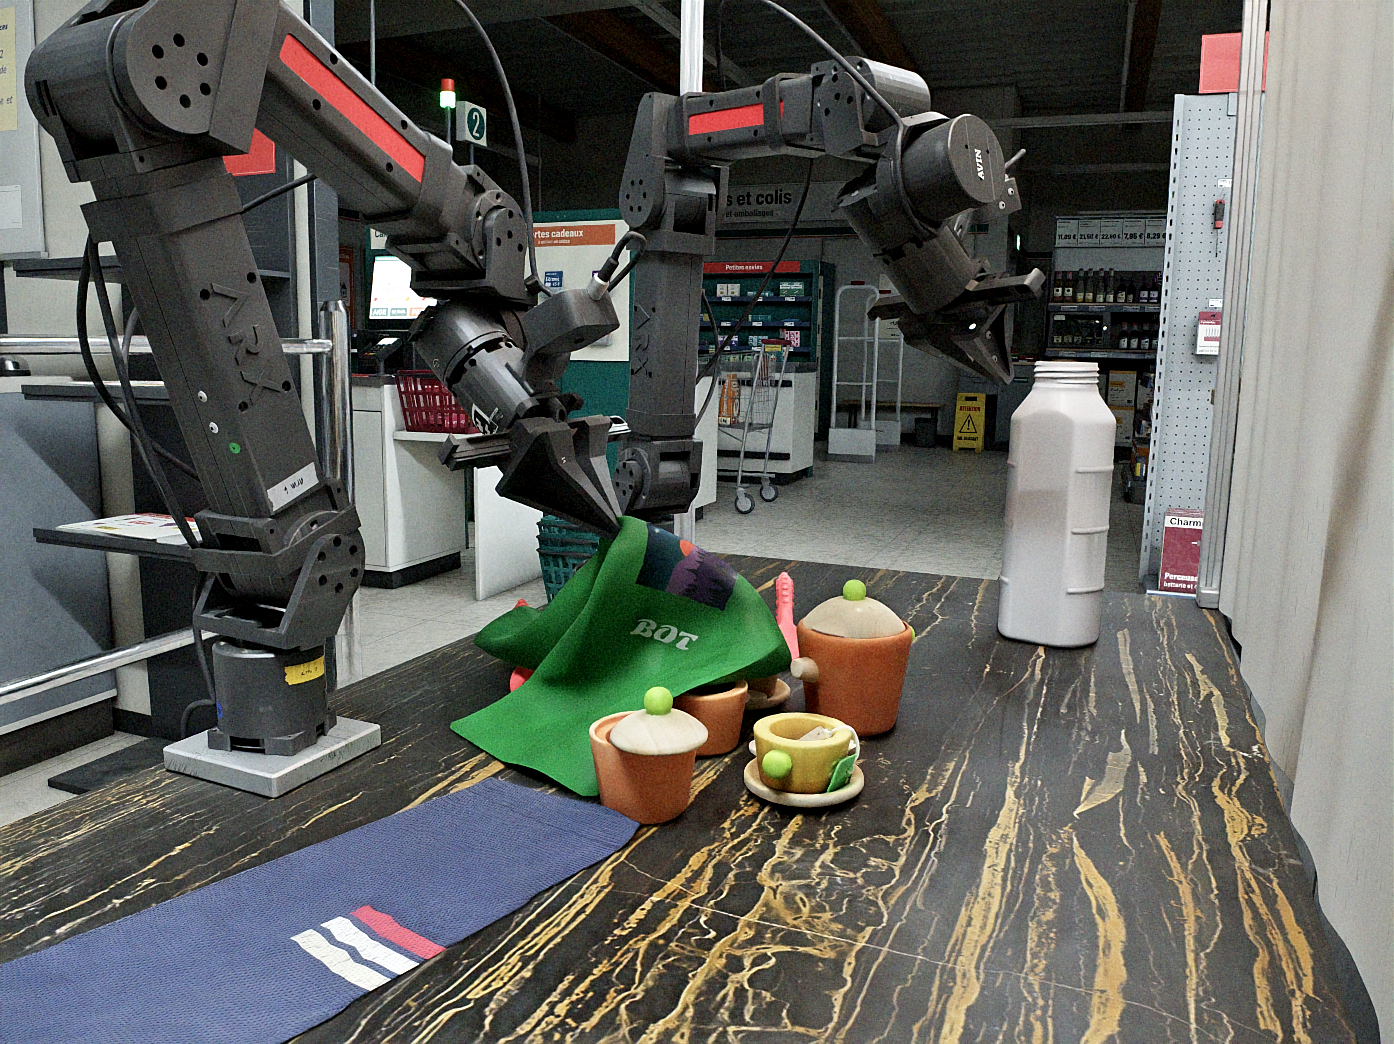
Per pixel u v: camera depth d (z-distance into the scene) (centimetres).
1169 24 833.5
